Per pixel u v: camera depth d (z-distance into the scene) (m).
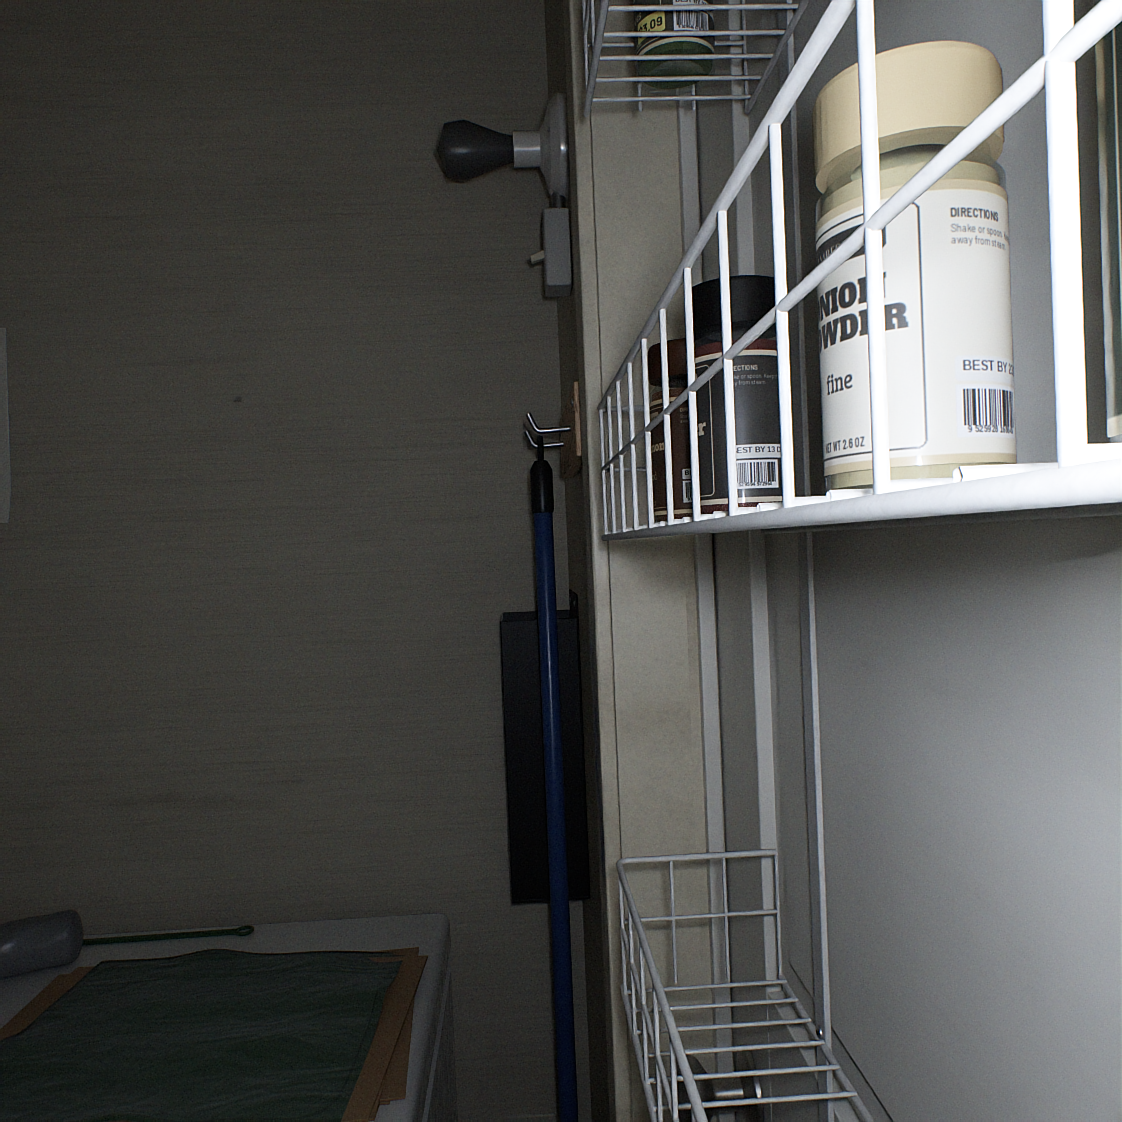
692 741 0.706
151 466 1.254
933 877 0.353
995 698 0.301
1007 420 0.205
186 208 1.251
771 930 0.596
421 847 1.281
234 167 1.253
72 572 1.250
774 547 0.550
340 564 1.269
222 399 1.257
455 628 1.279
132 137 1.246
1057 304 0.084
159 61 1.246
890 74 0.202
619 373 0.417
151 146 1.247
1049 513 0.247
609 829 0.711
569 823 1.105
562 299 1.153
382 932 1.150
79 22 1.240
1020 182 0.273
